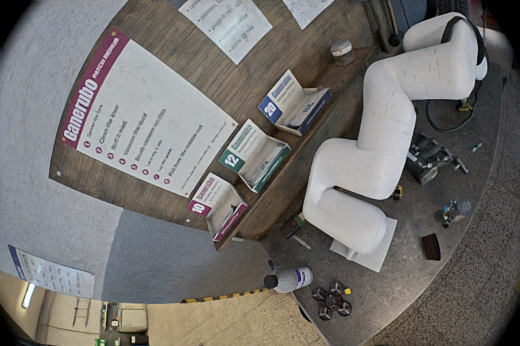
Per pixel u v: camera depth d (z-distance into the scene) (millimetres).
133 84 222
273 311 1271
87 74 163
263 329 1233
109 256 393
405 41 155
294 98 396
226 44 262
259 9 241
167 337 2229
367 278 371
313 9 278
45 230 229
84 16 105
